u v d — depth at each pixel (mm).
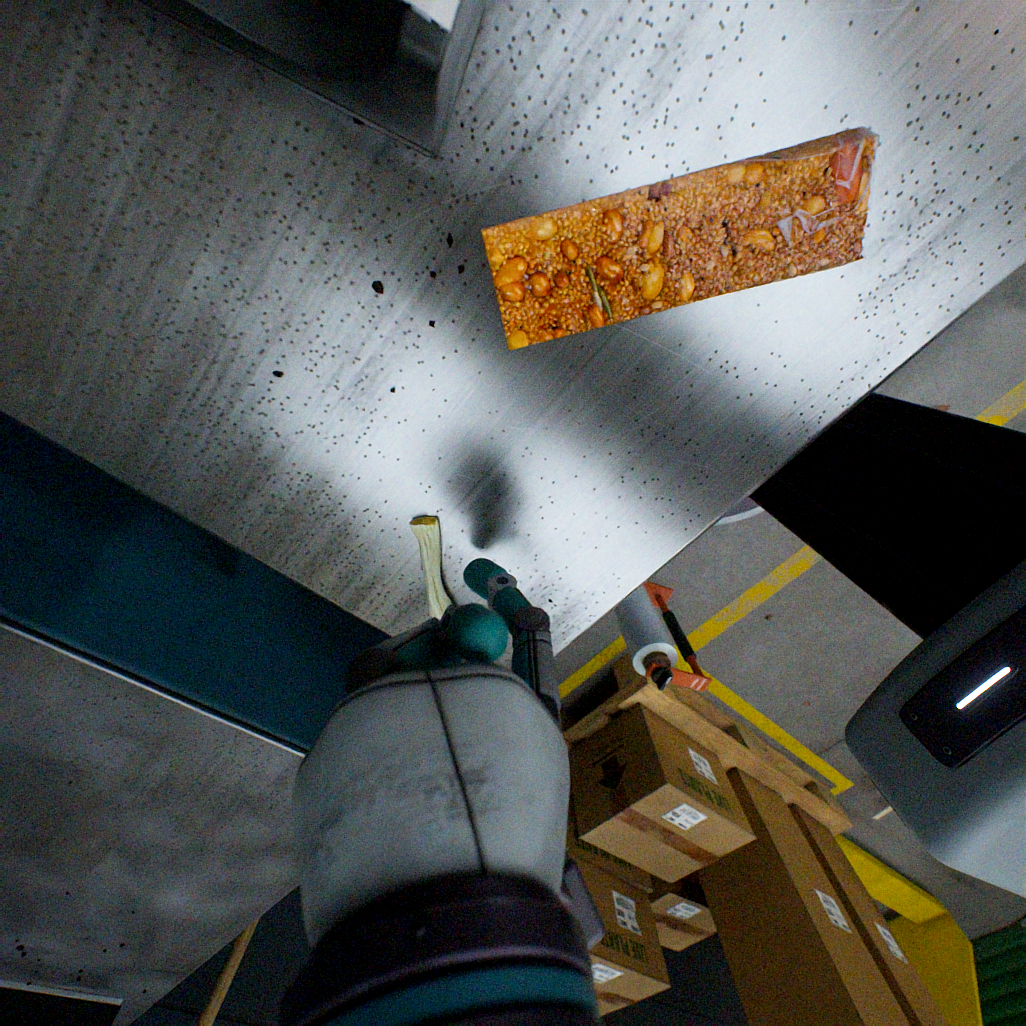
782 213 158
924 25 147
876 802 1840
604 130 155
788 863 1210
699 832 1170
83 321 175
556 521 226
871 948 1216
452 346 185
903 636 1410
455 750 99
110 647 264
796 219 160
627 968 1064
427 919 74
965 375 1033
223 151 153
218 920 392
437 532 219
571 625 258
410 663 127
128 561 308
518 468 212
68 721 272
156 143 151
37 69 141
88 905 370
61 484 313
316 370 187
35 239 162
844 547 529
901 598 450
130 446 198
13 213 158
